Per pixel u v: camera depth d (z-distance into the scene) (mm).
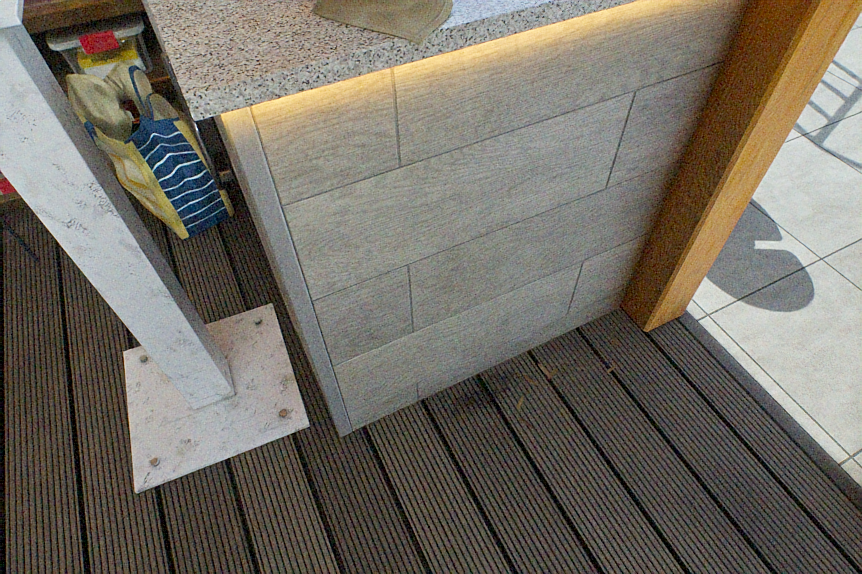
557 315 1365
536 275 1173
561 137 890
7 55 652
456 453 1264
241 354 1419
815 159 1912
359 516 1177
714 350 1429
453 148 797
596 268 1280
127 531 1162
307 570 1113
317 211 762
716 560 1116
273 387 1358
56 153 757
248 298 1552
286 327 1489
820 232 1692
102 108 1622
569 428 1298
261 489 1217
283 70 566
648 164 1066
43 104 706
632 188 1103
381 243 871
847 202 1774
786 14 828
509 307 1219
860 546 1130
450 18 632
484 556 1126
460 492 1207
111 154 1616
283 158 676
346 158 720
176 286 1103
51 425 1315
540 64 760
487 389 1367
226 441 1271
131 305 1007
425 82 693
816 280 1572
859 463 1238
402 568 1113
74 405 1350
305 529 1161
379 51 600
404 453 1263
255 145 643
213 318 1509
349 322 981
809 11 799
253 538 1151
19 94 687
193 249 1673
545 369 1395
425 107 721
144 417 1311
